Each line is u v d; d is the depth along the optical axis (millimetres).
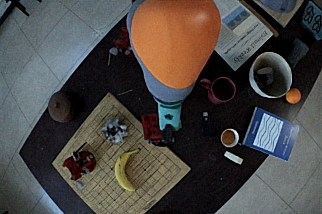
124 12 1550
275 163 1240
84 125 677
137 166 634
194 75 274
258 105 618
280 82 571
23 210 1486
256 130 588
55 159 680
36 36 1680
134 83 687
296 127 565
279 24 636
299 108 591
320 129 1202
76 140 675
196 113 645
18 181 1526
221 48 652
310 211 1112
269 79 555
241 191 1254
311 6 585
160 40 203
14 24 1786
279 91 557
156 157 629
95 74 713
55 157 700
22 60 1673
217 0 675
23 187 1510
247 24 648
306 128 1228
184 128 645
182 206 613
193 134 639
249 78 576
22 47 1698
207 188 610
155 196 613
